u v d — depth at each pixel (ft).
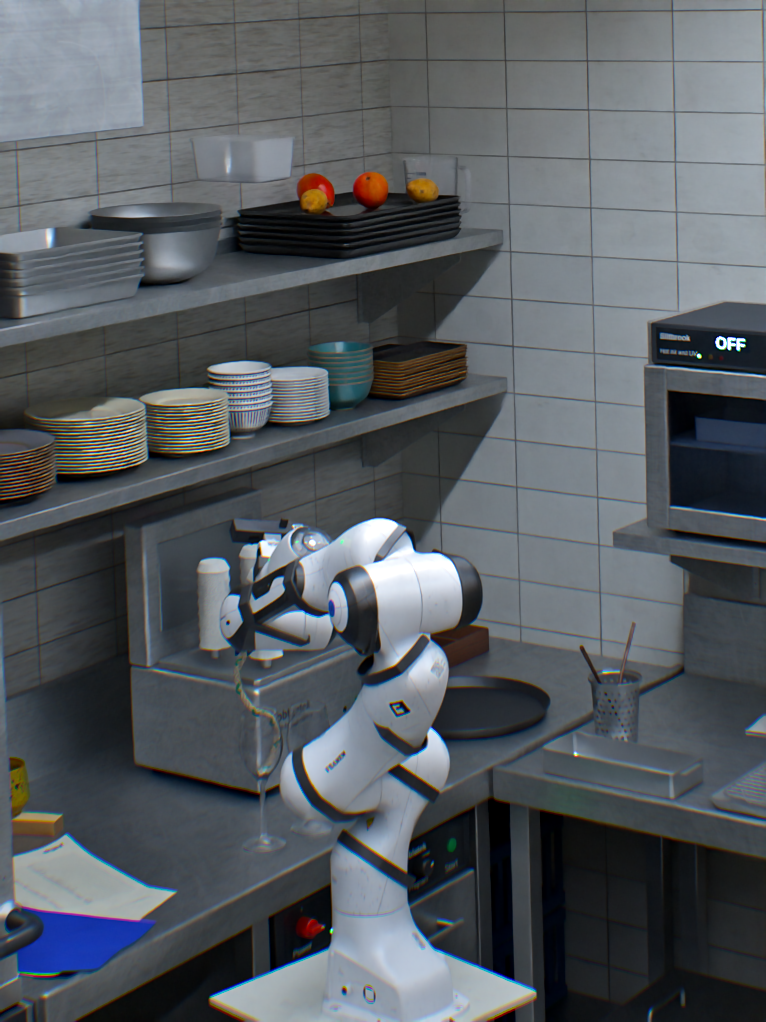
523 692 15.323
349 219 14.851
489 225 16.400
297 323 16.016
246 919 12.162
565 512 16.248
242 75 15.483
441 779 11.358
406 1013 11.034
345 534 11.137
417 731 10.827
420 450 16.917
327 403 14.956
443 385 15.898
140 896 12.217
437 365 15.814
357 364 15.160
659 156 15.571
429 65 16.572
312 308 16.143
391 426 16.505
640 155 15.653
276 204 15.659
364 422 15.014
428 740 11.368
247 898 12.164
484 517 16.646
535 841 13.984
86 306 13.180
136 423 13.624
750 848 12.945
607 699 14.259
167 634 14.053
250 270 14.489
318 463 16.244
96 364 14.453
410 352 16.051
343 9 16.327
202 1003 12.880
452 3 16.412
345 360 15.124
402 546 10.998
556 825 15.976
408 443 16.432
